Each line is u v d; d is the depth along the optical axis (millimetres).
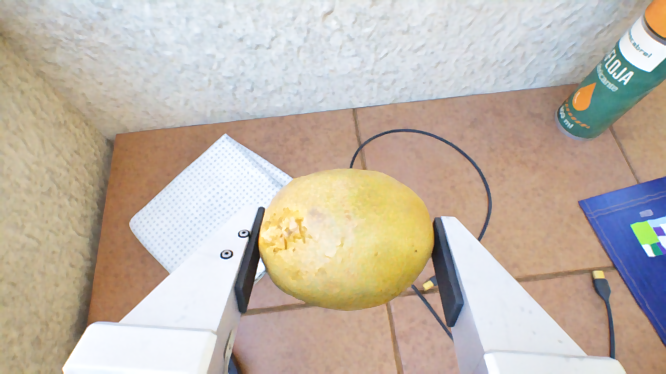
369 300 101
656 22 319
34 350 331
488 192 424
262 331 371
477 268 100
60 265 375
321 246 91
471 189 430
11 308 312
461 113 475
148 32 347
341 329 369
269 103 460
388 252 95
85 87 401
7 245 315
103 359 74
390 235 95
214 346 78
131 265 403
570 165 439
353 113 482
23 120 348
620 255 389
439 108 479
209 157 439
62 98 407
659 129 457
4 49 335
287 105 467
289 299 383
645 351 353
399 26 374
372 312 375
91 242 430
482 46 412
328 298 97
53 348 353
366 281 95
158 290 91
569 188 427
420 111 478
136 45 359
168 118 464
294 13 346
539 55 436
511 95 484
